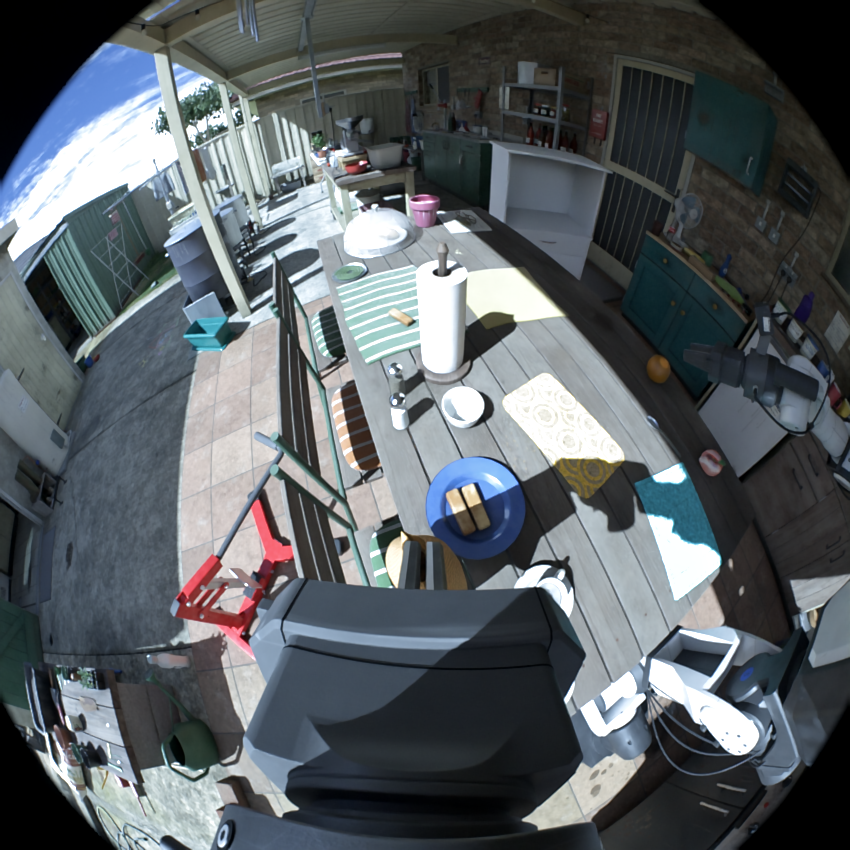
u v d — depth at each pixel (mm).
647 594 452
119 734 369
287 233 3206
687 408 669
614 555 502
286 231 3257
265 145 3939
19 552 967
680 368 1596
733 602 918
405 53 3083
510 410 677
